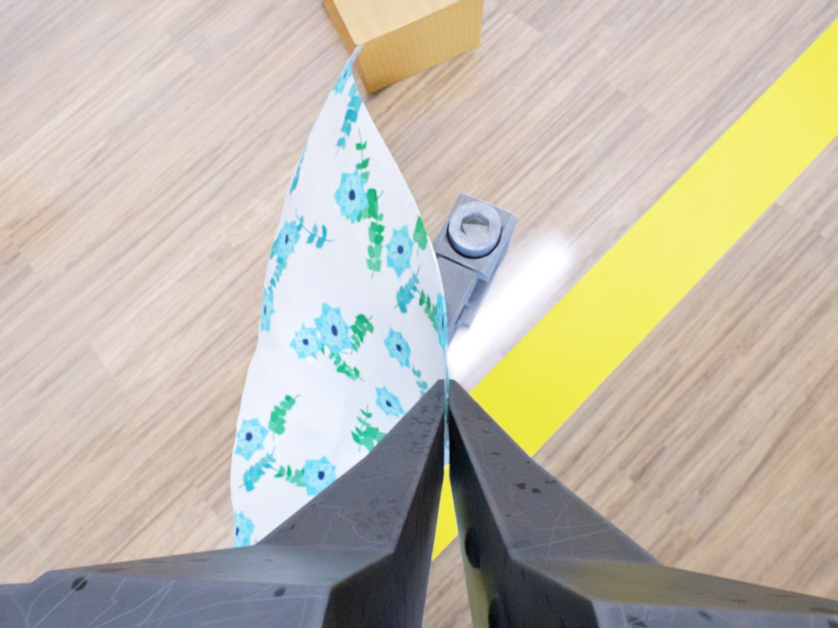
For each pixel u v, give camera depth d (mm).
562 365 177
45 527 182
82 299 204
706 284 179
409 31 190
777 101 194
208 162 215
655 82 202
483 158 201
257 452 174
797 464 161
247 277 199
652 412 170
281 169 210
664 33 207
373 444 169
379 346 149
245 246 203
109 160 221
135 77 231
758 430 165
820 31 199
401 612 57
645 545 160
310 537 53
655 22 209
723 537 158
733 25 204
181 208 210
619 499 164
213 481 180
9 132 231
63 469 187
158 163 217
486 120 205
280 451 174
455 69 213
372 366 155
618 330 178
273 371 177
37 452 190
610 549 50
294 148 212
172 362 193
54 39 242
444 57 212
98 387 194
